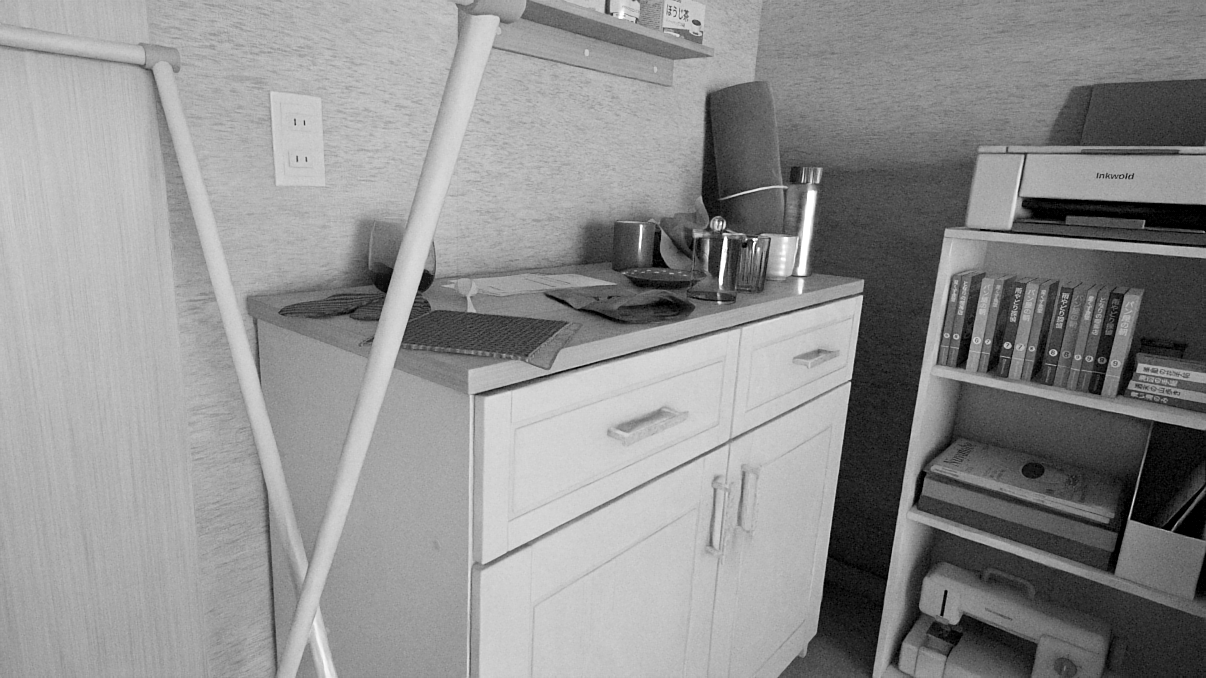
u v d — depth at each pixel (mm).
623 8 1256
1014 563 1551
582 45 1292
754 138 1589
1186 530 1335
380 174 1043
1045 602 1391
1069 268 1407
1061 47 1393
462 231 1180
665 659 1016
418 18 1044
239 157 889
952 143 1538
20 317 715
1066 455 1457
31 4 679
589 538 813
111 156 747
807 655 1571
